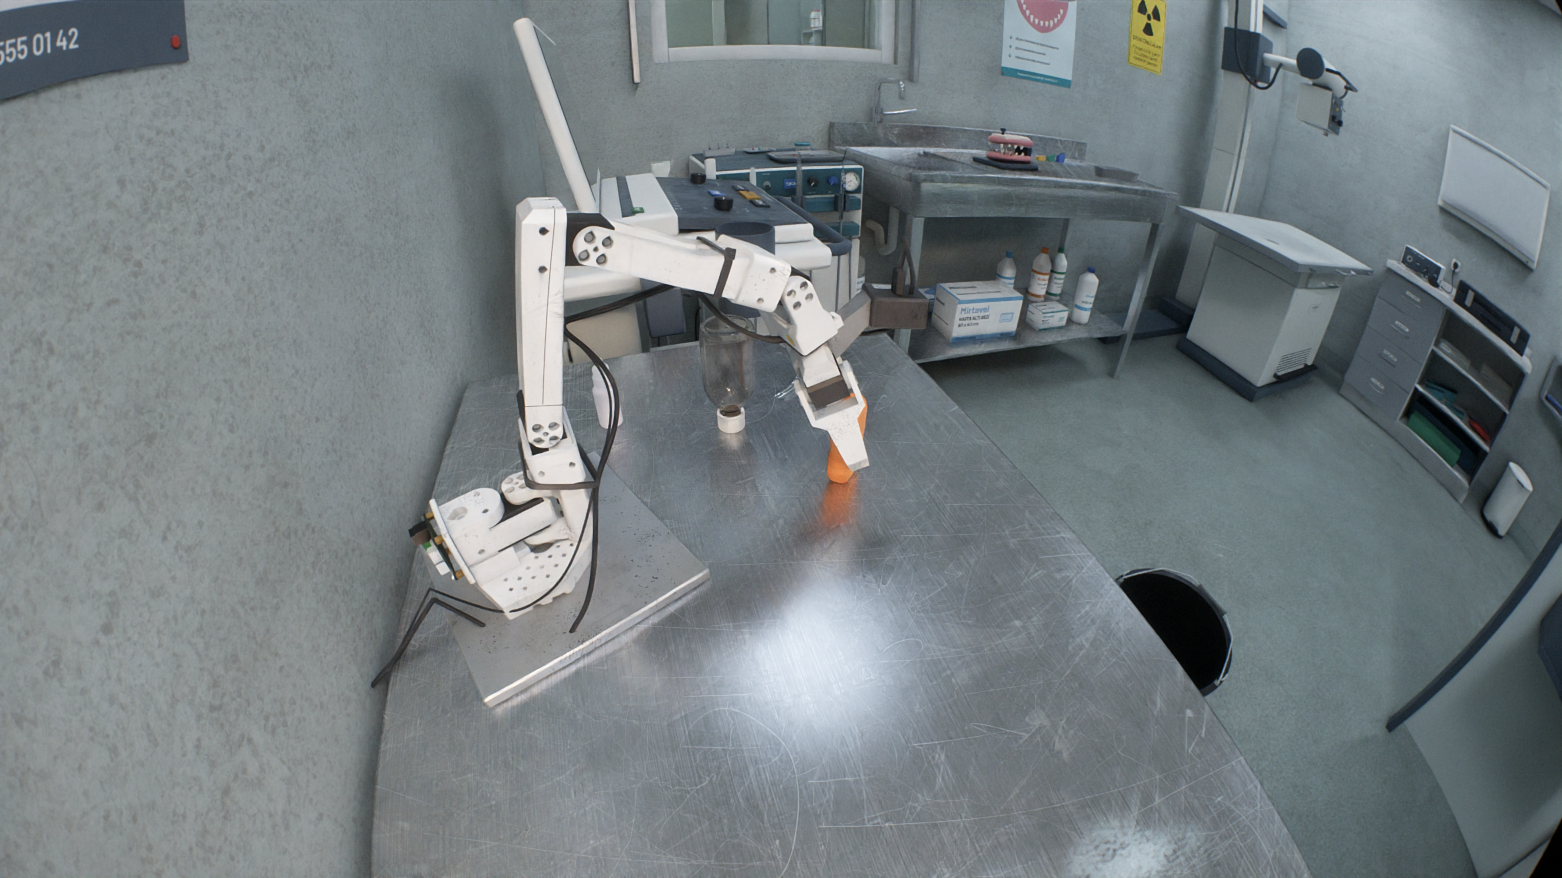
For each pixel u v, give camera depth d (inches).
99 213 4.17
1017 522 16.39
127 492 4.99
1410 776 16.55
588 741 11.05
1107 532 54.24
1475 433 38.74
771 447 20.14
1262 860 5.82
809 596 14.58
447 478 18.97
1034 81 70.97
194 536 6.59
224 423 8.06
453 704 11.53
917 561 15.40
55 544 3.13
